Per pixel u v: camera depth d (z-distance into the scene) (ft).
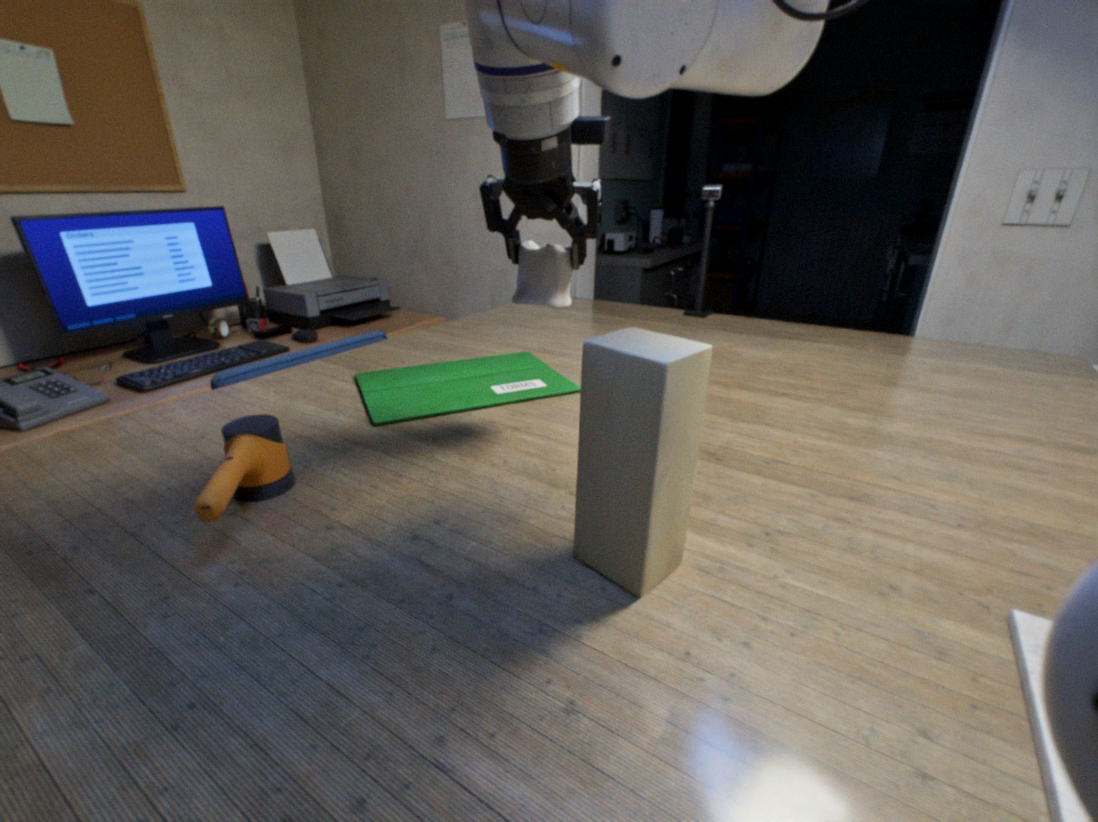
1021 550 1.638
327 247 7.911
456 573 1.552
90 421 3.902
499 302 6.625
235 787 0.999
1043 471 2.090
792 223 17.275
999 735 1.086
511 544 1.677
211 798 0.981
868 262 16.539
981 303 4.163
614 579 1.504
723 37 1.277
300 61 7.002
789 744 1.071
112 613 1.411
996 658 1.264
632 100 9.688
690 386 1.292
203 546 1.675
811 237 17.128
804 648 1.294
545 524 1.776
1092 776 0.467
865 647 1.296
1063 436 2.381
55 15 4.908
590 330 4.195
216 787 0.999
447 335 4.072
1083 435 2.390
